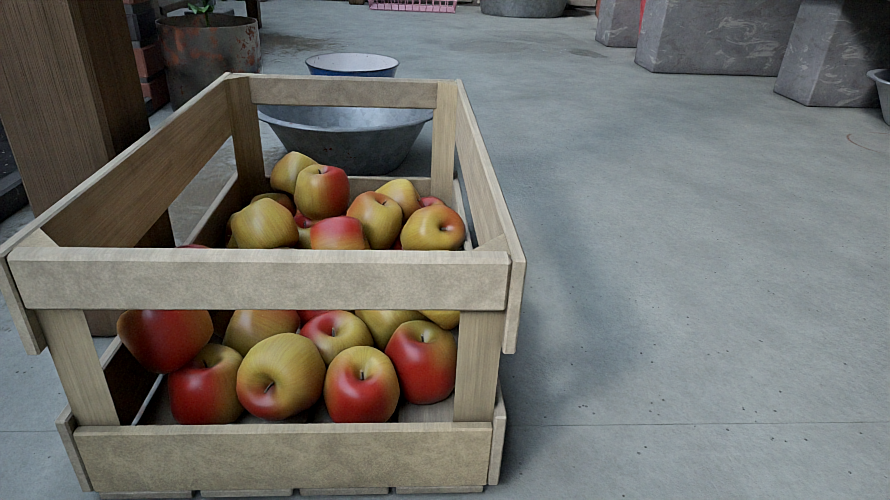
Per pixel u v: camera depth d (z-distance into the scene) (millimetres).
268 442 417
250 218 639
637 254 827
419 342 511
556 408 549
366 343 535
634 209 966
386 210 653
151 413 507
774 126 1454
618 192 1029
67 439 406
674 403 562
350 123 1192
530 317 679
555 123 1397
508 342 384
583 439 516
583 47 2405
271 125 977
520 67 1981
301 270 348
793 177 1133
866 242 892
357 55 1560
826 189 1083
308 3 3394
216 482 435
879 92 1486
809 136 1388
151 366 458
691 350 636
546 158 1172
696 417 546
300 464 431
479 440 428
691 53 1959
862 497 474
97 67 487
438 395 516
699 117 1500
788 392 582
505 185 1036
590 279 761
